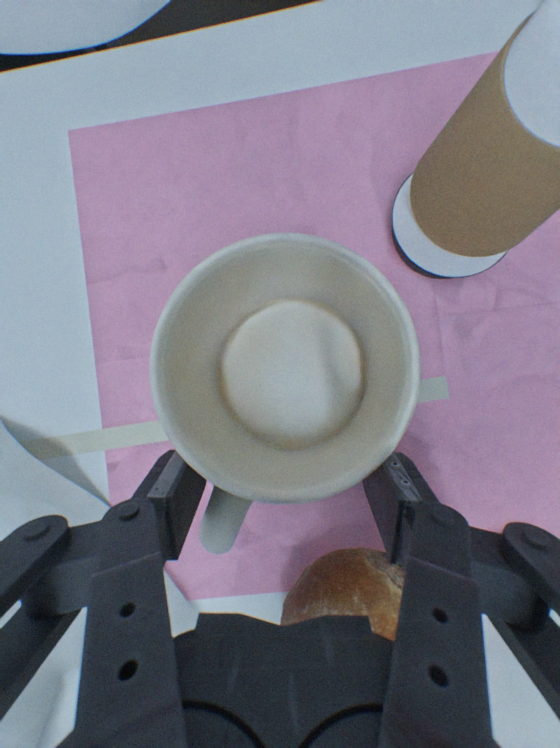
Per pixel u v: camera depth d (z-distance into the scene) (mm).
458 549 71
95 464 199
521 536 74
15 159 207
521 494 183
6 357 204
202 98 200
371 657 52
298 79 196
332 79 195
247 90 198
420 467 187
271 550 191
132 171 202
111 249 201
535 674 67
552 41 84
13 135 207
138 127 202
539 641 72
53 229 204
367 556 170
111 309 200
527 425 184
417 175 148
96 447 199
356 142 193
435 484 186
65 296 203
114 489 198
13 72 208
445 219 139
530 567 67
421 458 187
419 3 193
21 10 185
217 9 1102
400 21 193
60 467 201
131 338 199
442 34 192
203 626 57
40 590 72
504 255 172
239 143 198
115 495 198
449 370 187
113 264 201
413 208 153
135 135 202
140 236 200
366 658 52
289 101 196
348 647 53
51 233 204
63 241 204
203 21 1104
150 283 199
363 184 192
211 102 200
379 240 191
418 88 192
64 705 197
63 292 203
